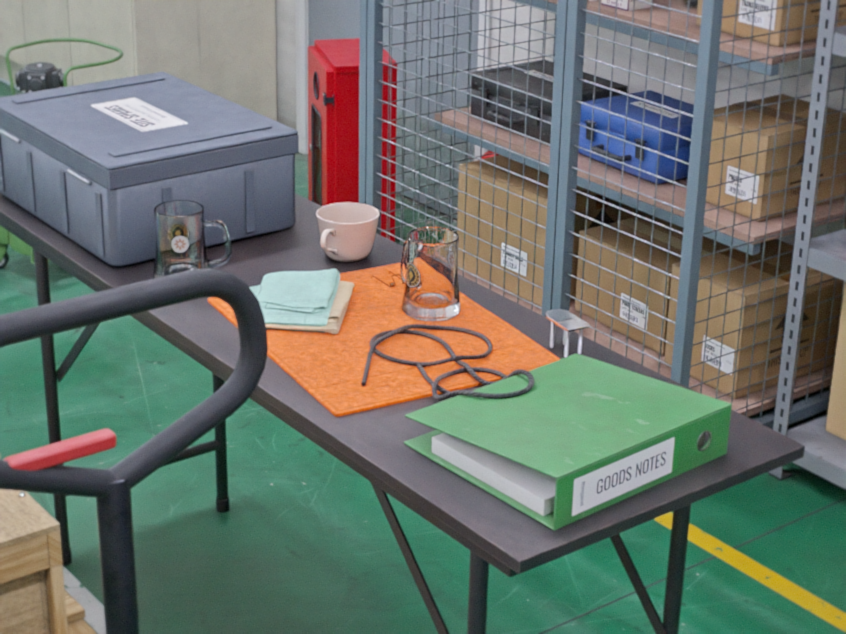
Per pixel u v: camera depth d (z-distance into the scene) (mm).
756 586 3242
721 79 4131
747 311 3676
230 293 1559
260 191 2812
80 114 2886
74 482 1519
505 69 4301
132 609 1607
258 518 3449
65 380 4048
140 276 2670
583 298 4187
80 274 2795
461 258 4454
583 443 2012
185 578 3226
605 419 2082
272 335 2452
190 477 3606
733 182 3637
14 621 2414
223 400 1600
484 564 2057
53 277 4676
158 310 2541
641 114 3899
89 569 3248
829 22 3251
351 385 2298
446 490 2034
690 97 4232
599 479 1975
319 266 2728
